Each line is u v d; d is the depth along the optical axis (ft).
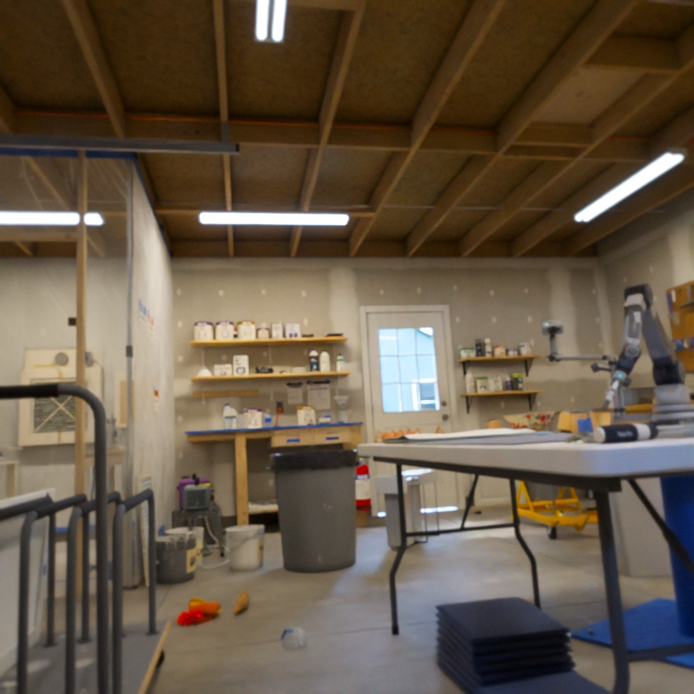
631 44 10.290
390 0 9.134
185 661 7.037
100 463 4.455
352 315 19.725
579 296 21.392
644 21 9.954
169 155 13.579
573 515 16.549
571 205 17.420
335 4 8.324
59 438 17.118
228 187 14.049
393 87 11.428
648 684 5.709
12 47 9.693
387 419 19.398
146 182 14.288
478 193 16.796
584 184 16.597
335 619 8.327
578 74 11.109
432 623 7.907
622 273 20.449
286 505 11.635
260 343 18.716
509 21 9.762
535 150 13.488
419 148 12.776
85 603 6.602
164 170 14.298
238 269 19.263
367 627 7.898
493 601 6.505
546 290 21.187
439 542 13.673
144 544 11.077
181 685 6.335
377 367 19.607
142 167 13.730
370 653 6.947
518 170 15.444
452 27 9.827
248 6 9.087
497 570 10.650
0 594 5.566
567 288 21.352
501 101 12.137
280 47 10.076
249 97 11.482
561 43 10.403
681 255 17.713
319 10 9.260
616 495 9.811
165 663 7.009
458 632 5.823
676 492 6.940
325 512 11.432
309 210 15.888
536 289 21.120
